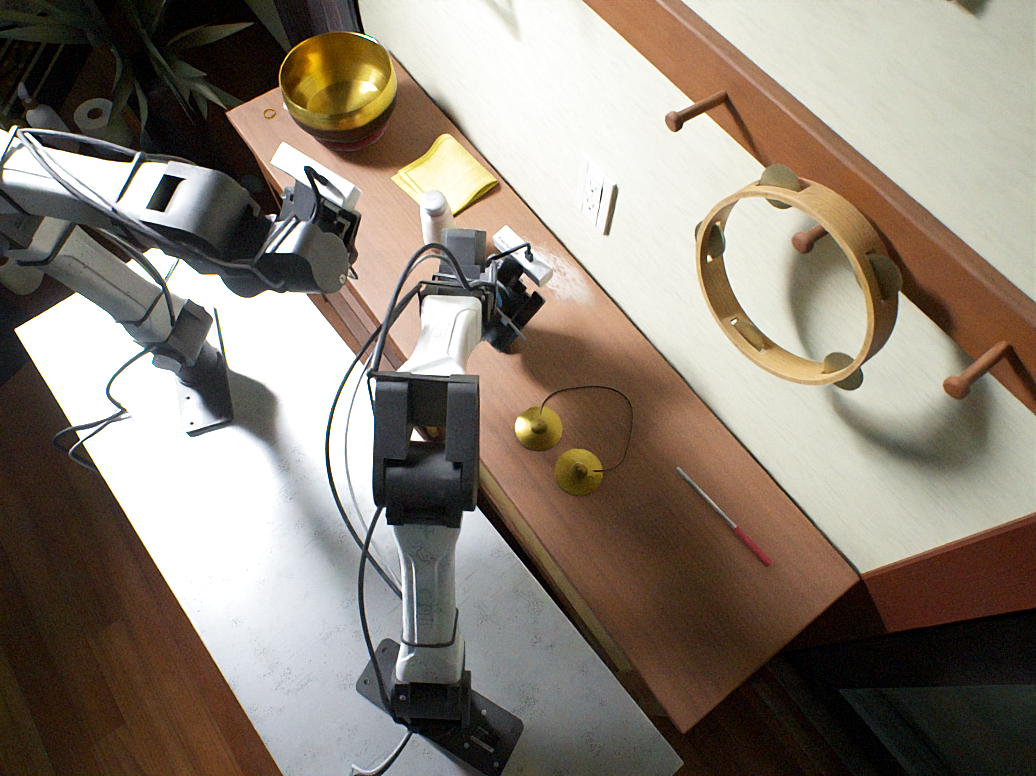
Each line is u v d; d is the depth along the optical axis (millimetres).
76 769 1425
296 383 1037
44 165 624
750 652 914
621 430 1036
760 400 953
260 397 1028
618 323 1107
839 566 958
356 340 1816
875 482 839
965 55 483
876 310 596
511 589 920
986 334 570
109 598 1559
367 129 1175
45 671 1499
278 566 932
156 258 1124
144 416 1016
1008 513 686
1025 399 573
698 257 742
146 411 1019
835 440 860
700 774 1424
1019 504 668
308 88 1249
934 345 647
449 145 1217
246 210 693
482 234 894
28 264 762
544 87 972
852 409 799
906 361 688
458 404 626
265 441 1001
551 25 876
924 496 778
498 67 1051
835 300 724
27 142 638
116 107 1515
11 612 1546
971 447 679
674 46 686
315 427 1010
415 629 703
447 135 1231
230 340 1066
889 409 747
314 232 660
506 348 1014
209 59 2211
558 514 986
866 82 557
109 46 2233
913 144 553
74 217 664
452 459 629
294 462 989
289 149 724
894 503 831
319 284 669
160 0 1365
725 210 705
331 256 683
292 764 839
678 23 665
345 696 869
